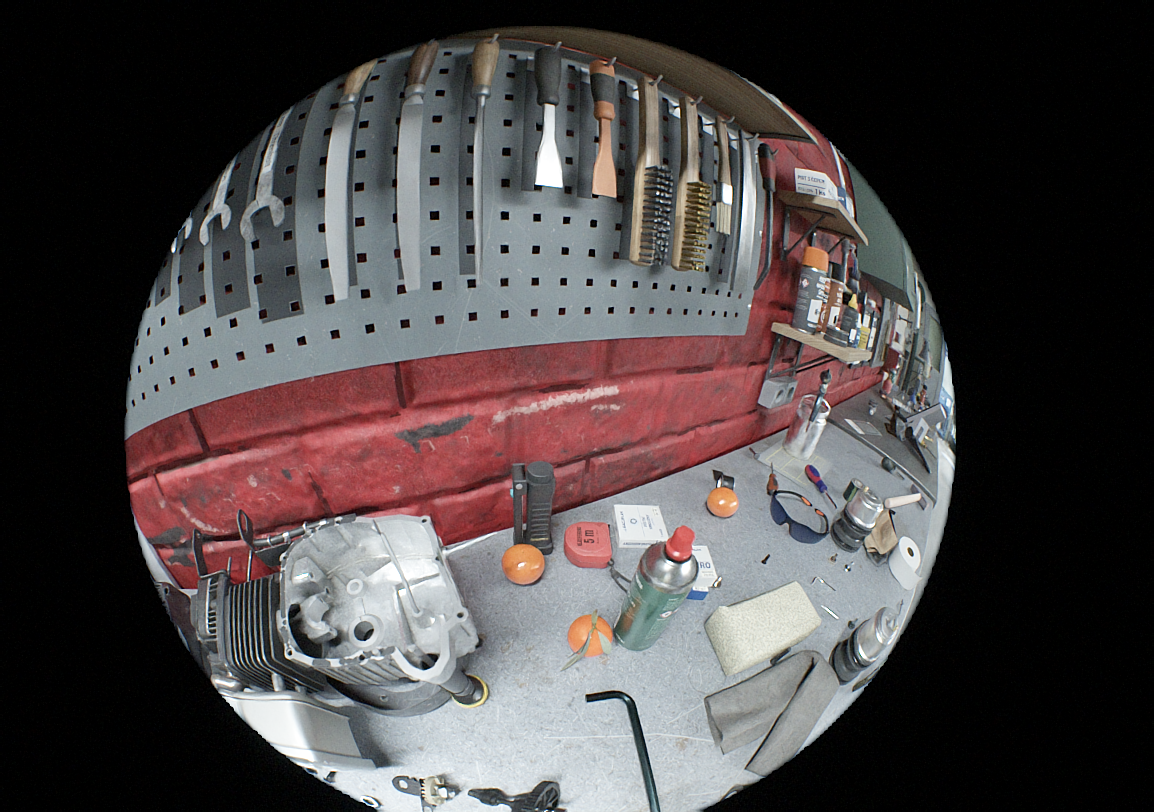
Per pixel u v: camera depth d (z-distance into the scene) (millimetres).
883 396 1307
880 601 331
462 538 555
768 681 277
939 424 2871
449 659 210
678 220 357
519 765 233
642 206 324
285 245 227
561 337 413
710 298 488
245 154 131
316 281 261
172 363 203
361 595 316
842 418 1013
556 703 304
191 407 239
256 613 204
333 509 425
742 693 274
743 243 410
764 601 349
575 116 266
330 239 217
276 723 125
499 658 354
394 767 205
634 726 265
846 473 693
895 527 482
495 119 242
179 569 309
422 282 310
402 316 319
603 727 275
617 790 197
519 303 367
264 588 232
